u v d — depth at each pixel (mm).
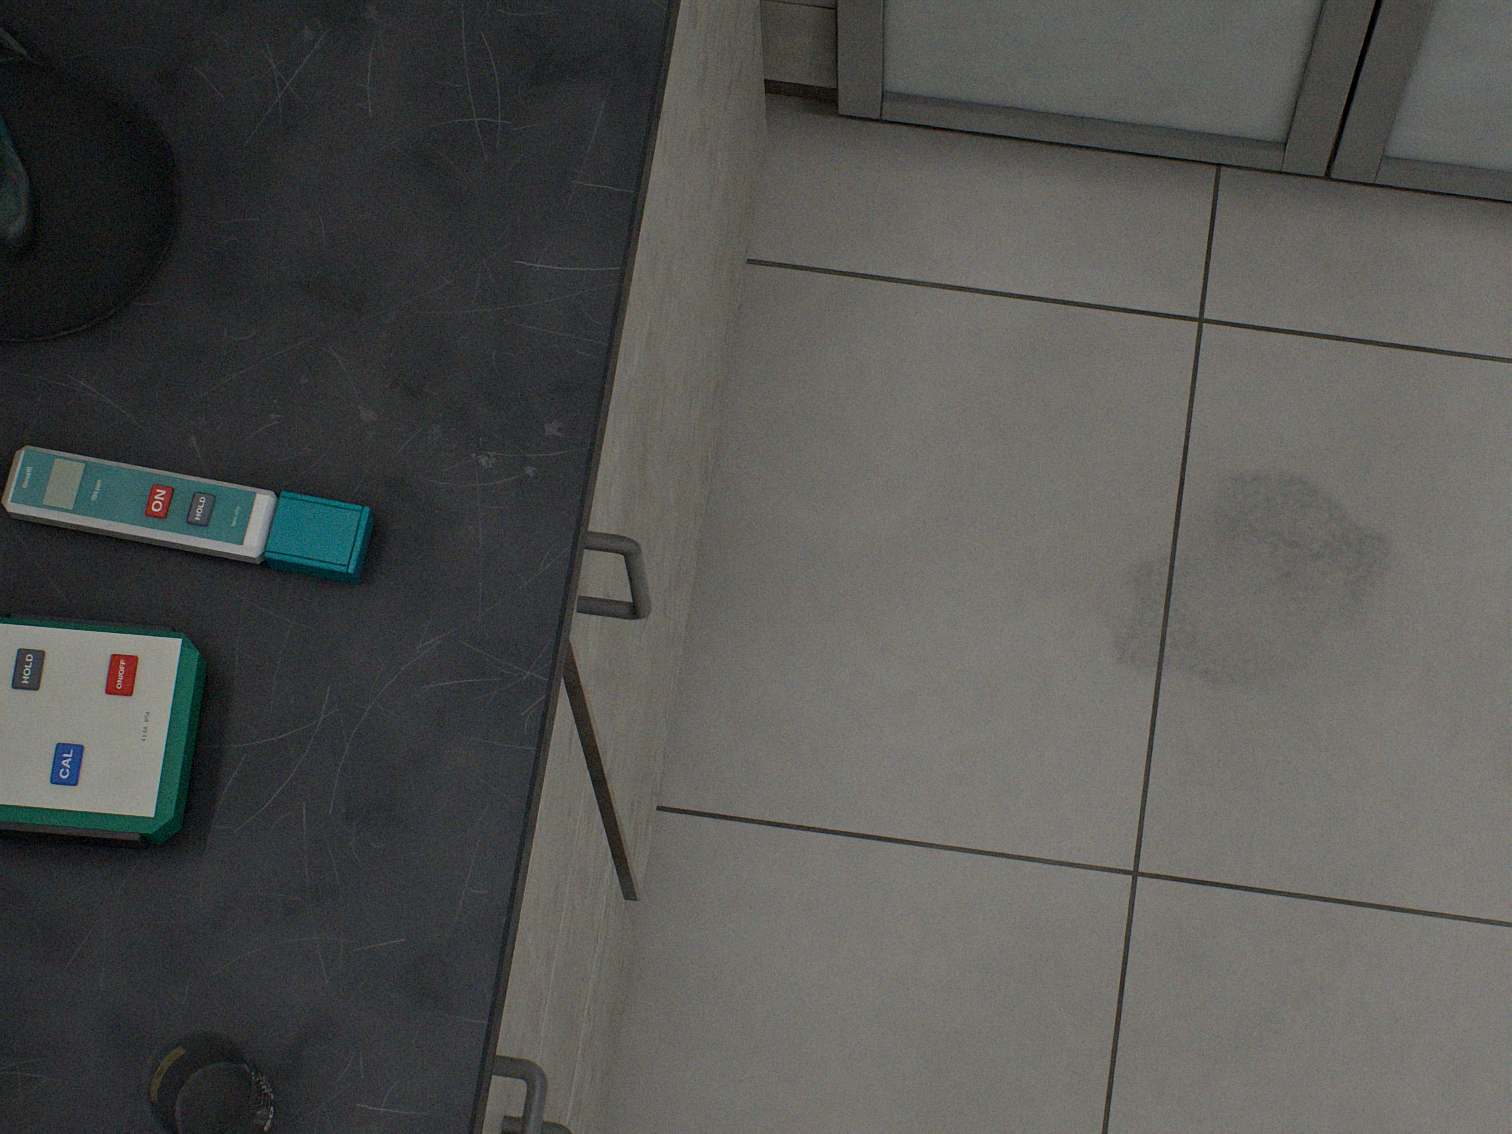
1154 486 2445
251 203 1548
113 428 1514
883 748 2382
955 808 2369
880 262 2497
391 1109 1420
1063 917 2346
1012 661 2403
